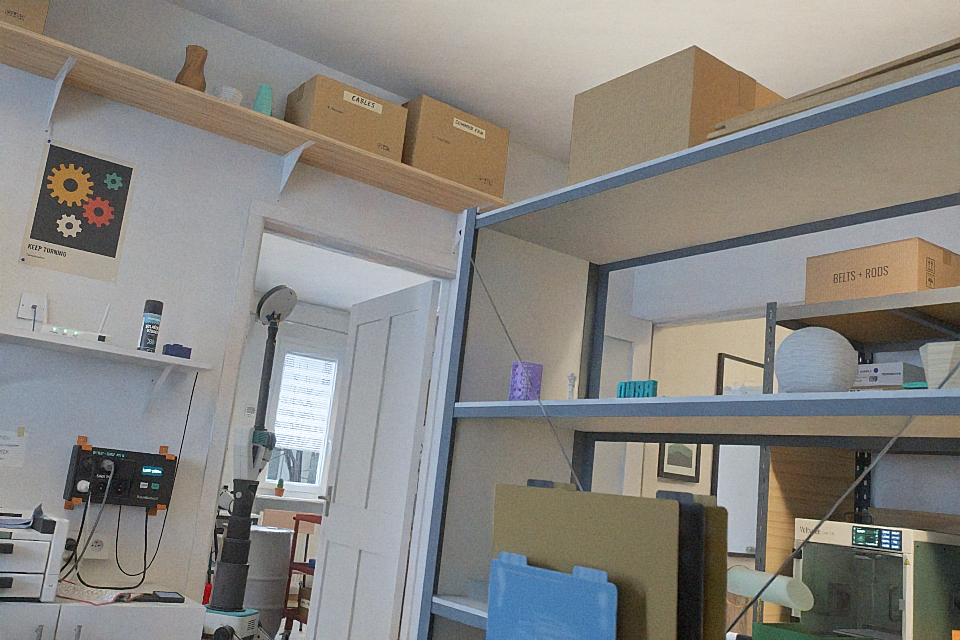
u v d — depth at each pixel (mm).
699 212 1666
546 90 3457
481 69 3345
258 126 3047
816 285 2964
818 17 2760
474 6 2917
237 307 3137
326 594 4197
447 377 1822
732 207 1620
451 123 3449
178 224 3053
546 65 3258
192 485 2994
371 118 3236
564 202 1632
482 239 1911
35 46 2625
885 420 1255
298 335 8208
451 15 2988
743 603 4255
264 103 3100
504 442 1893
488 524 1847
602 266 2096
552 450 1970
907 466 3087
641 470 4135
